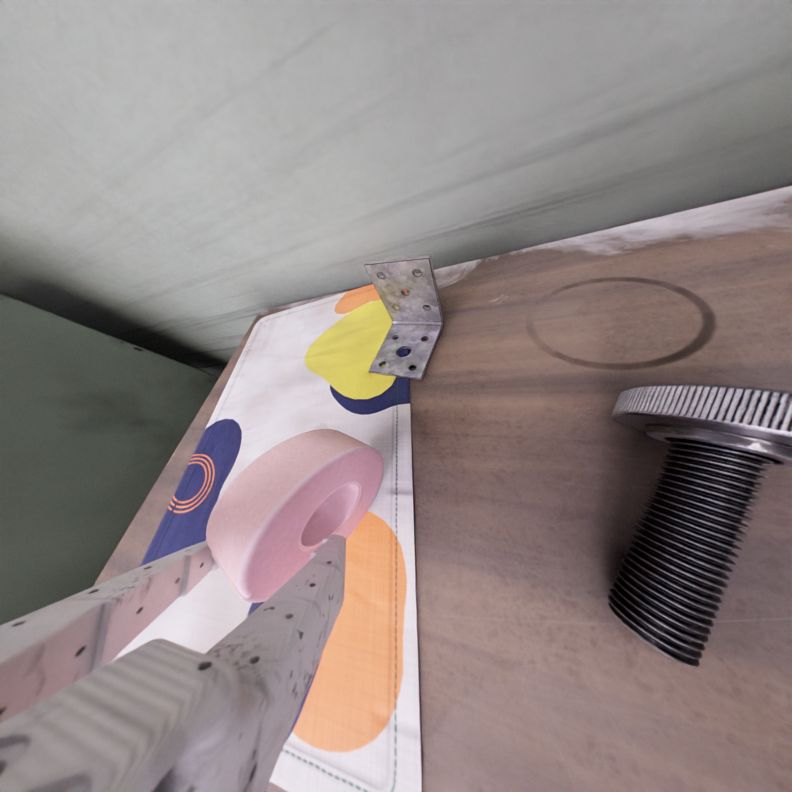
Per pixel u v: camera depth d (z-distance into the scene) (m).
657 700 0.065
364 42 0.105
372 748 0.078
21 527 0.242
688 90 0.109
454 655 0.083
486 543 0.096
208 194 0.174
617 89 0.111
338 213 0.178
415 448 0.128
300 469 0.073
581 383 0.115
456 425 0.126
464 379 0.139
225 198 0.176
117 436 0.309
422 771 0.073
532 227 0.173
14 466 0.240
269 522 0.063
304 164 0.151
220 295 0.285
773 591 0.068
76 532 0.274
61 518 0.265
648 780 0.060
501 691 0.075
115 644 0.053
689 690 0.064
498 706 0.074
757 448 0.058
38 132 0.149
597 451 0.099
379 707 0.082
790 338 0.096
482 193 0.156
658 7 0.091
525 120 0.123
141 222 0.202
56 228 0.217
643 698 0.066
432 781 0.071
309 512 0.076
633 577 0.068
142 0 0.101
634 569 0.069
